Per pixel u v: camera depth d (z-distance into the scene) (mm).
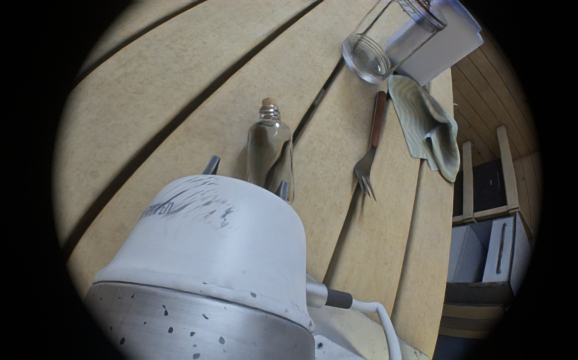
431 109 346
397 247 251
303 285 81
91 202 134
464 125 1527
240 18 250
